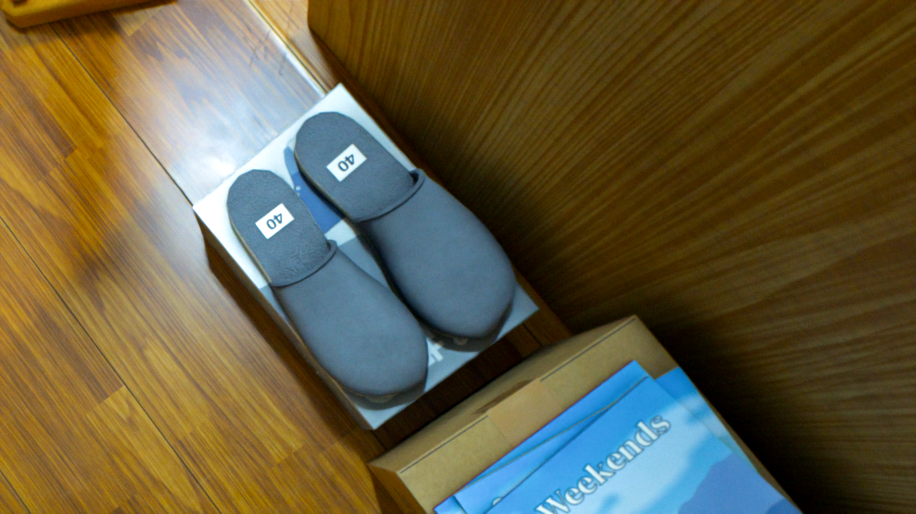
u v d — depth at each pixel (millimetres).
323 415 881
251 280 793
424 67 707
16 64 967
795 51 374
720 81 425
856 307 449
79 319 949
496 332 737
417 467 642
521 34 550
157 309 926
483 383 840
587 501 598
